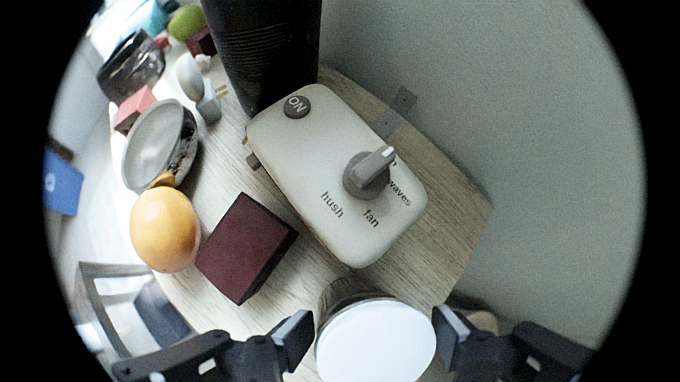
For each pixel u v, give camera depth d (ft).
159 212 0.322
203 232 0.534
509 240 0.816
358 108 0.744
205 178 0.584
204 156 0.605
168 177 0.428
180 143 0.444
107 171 2.030
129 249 1.834
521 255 0.790
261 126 0.368
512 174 0.575
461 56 0.424
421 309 0.560
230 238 0.397
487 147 0.601
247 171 0.615
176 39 0.647
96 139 2.078
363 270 0.579
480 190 0.784
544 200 0.490
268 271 0.476
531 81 0.297
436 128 0.739
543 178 0.450
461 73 0.471
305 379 0.432
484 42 0.330
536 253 0.669
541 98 0.301
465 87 0.500
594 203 0.249
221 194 0.580
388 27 0.505
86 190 1.665
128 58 0.337
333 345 0.208
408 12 0.410
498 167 0.616
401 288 0.576
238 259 0.387
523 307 1.098
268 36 0.319
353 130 0.389
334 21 0.606
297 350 0.215
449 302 2.479
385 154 0.278
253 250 0.399
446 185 0.704
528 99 0.343
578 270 0.390
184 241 0.371
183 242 0.367
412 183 0.379
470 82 0.472
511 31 0.238
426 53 0.503
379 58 0.651
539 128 0.367
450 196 0.694
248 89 0.477
